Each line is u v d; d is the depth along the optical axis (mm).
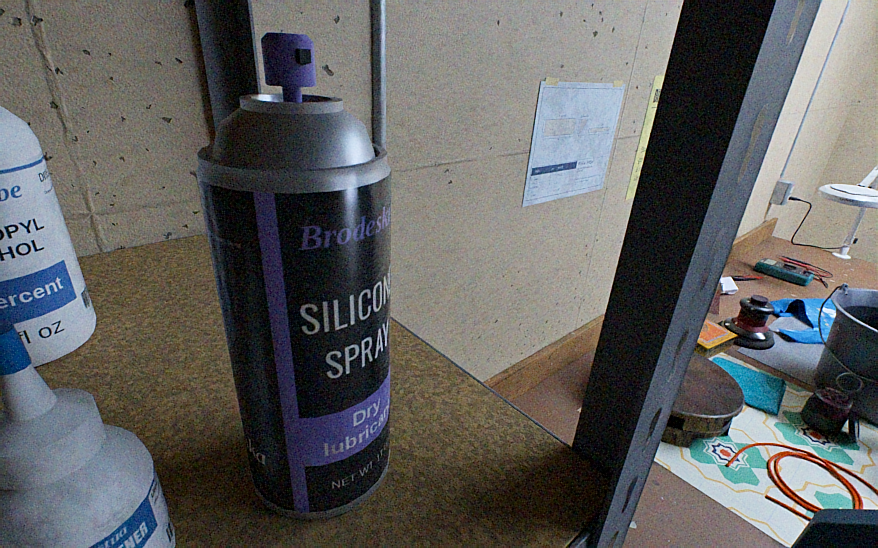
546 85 767
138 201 443
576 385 1128
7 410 129
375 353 178
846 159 2495
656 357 156
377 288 167
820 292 1671
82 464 139
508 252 876
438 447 237
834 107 2186
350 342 165
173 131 440
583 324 1223
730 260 1883
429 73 607
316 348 159
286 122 137
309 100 163
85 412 140
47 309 269
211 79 438
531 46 713
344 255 149
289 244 140
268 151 135
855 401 1064
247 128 136
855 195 1477
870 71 2340
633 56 908
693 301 157
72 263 285
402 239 685
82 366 281
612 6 807
